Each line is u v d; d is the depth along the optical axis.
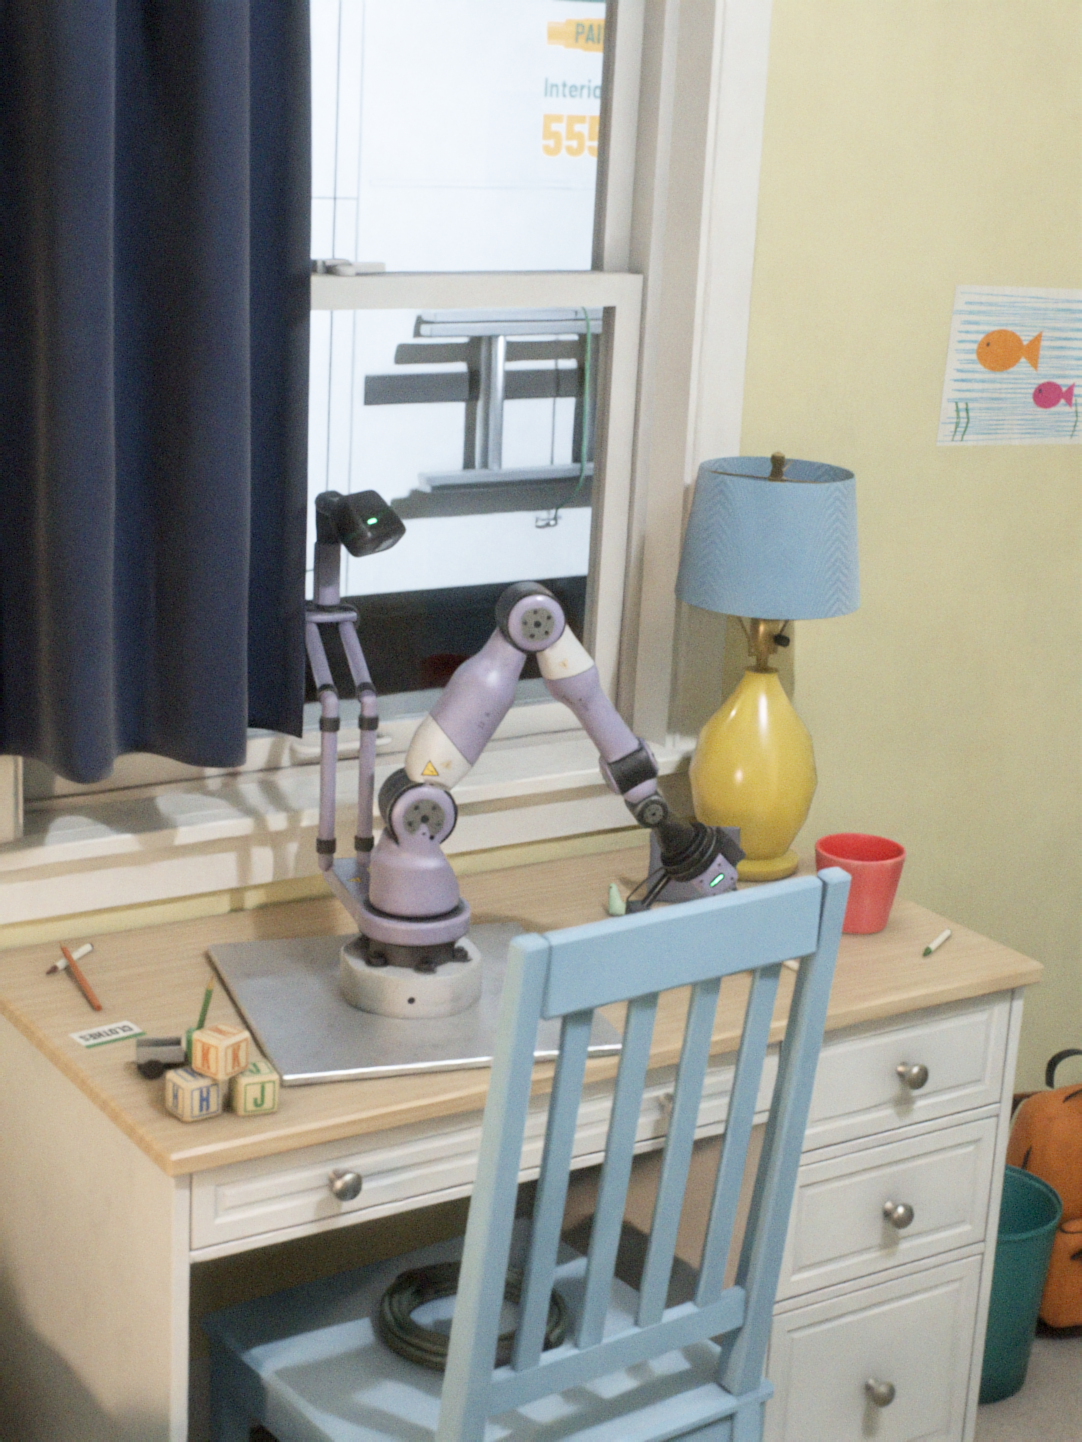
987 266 3.209
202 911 2.804
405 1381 2.399
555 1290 2.535
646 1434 2.335
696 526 2.897
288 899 2.865
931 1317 2.851
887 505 3.222
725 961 2.148
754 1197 2.339
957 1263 2.850
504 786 2.943
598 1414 2.358
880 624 3.271
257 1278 2.984
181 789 2.833
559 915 2.845
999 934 3.561
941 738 3.390
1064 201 3.254
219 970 2.610
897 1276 2.797
